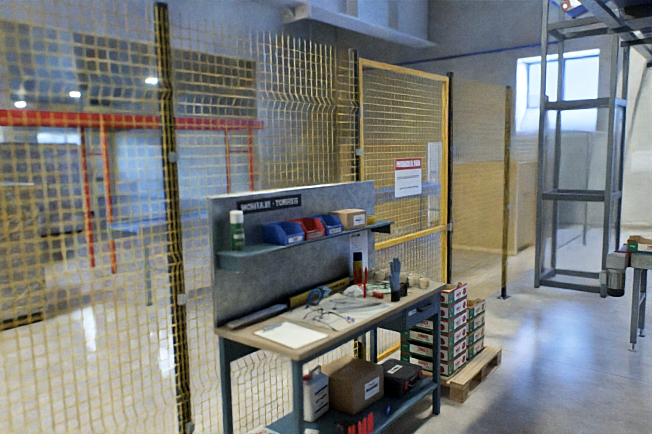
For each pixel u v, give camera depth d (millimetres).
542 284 6426
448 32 13026
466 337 3956
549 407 3517
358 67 3524
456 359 3777
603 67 10967
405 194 4141
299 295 2966
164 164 2396
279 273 2920
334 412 3069
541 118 6207
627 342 4638
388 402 3175
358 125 3543
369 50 14535
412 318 3081
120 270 8013
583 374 4011
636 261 4364
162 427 3372
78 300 6395
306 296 3017
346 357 3379
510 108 5826
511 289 6447
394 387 3246
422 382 3437
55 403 3734
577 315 5405
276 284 2906
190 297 6415
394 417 2996
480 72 12631
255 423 3396
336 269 3338
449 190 4747
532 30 11772
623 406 3508
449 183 4739
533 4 11696
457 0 12787
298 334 2464
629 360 4251
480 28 12509
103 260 8810
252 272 2755
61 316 5769
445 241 4745
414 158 4219
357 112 3539
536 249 6419
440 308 3376
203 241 10491
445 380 3654
